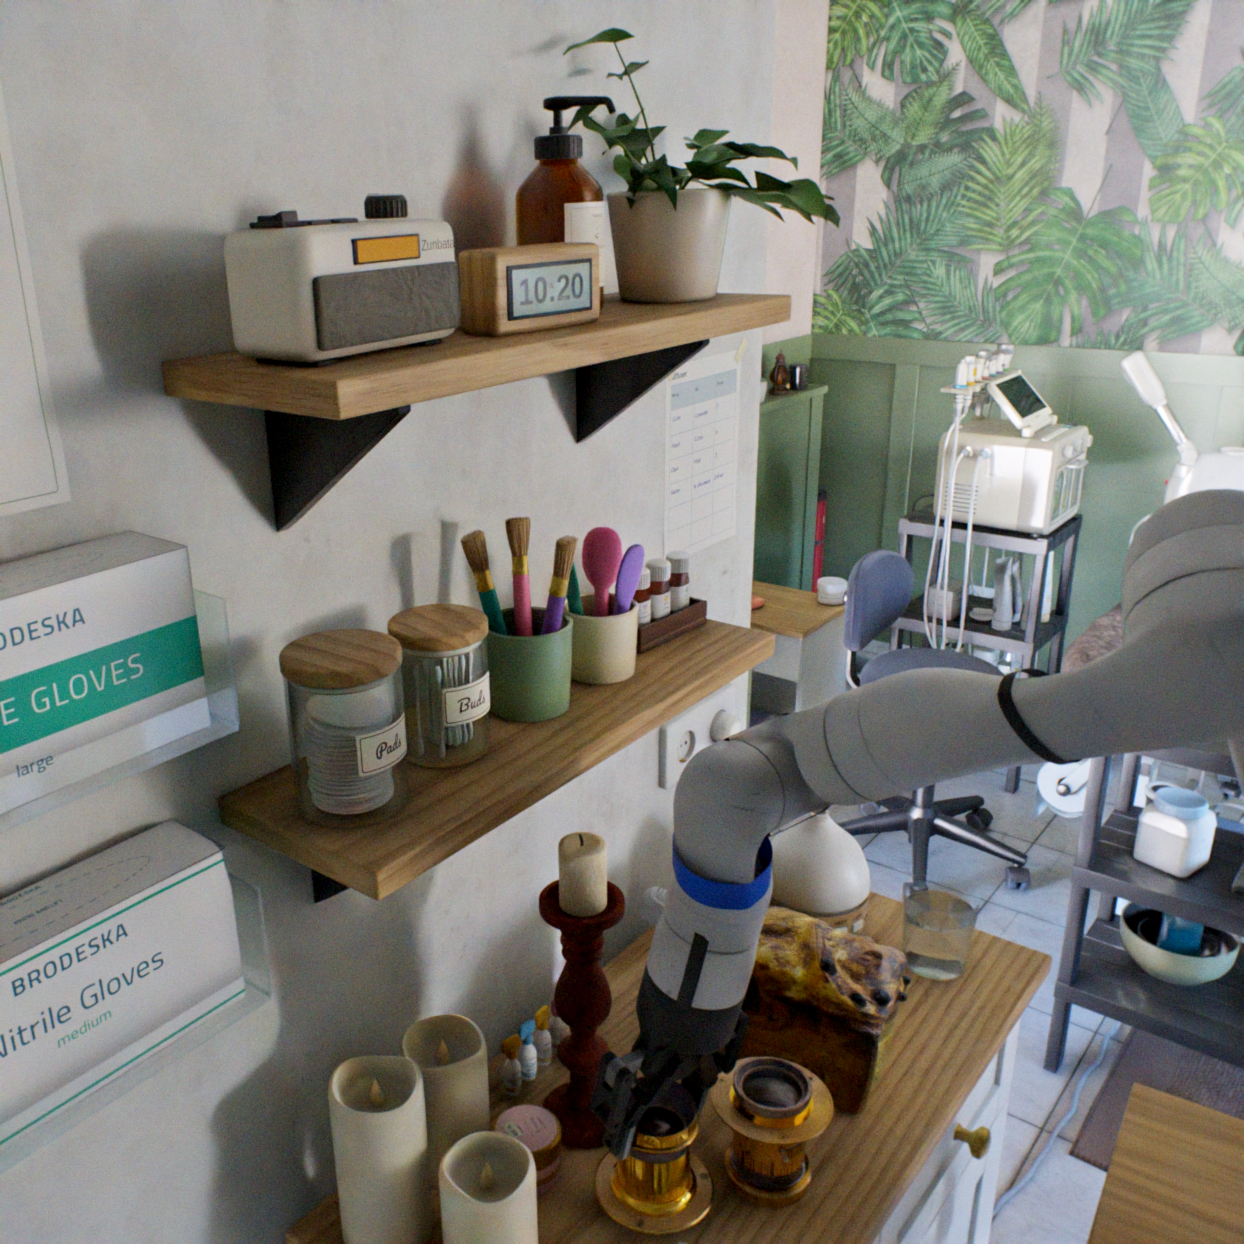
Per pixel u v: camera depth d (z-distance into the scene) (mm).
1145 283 3397
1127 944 2215
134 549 697
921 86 3639
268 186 779
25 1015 679
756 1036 1084
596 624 989
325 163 810
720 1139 1032
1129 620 585
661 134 1096
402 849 772
